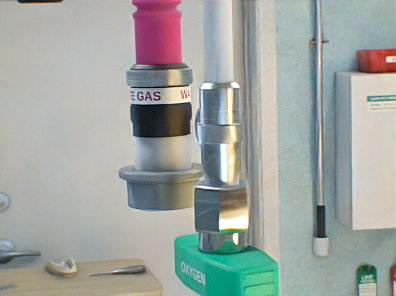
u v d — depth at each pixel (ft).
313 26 10.326
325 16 10.332
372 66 9.968
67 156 10.597
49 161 10.575
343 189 10.259
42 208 10.627
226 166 1.350
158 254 10.876
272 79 10.278
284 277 10.619
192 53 10.656
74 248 10.731
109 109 10.600
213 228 1.352
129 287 9.007
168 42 1.550
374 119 9.907
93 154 10.635
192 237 1.463
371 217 10.029
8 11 10.322
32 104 10.475
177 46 1.563
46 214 10.641
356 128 9.891
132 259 10.039
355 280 10.740
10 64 10.391
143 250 10.845
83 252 10.751
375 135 9.929
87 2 10.428
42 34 10.401
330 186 10.569
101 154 10.647
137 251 10.837
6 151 10.496
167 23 1.546
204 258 1.345
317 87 10.250
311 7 10.299
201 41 10.655
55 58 10.451
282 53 10.314
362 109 9.876
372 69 9.975
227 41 1.339
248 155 10.786
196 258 1.365
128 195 1.592
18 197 10.575
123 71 10.572
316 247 10.455
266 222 10.466
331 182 10.565
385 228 10.717
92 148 10.625
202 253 1.366
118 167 10.692
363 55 10.087
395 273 10.709
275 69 10.269
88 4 10.432
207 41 1.341
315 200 10.564
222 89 1.335
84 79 10.522
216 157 1.348
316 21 10.164
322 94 10.275
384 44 10.462
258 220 10.599
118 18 10.495
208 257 1.343
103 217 10.735
